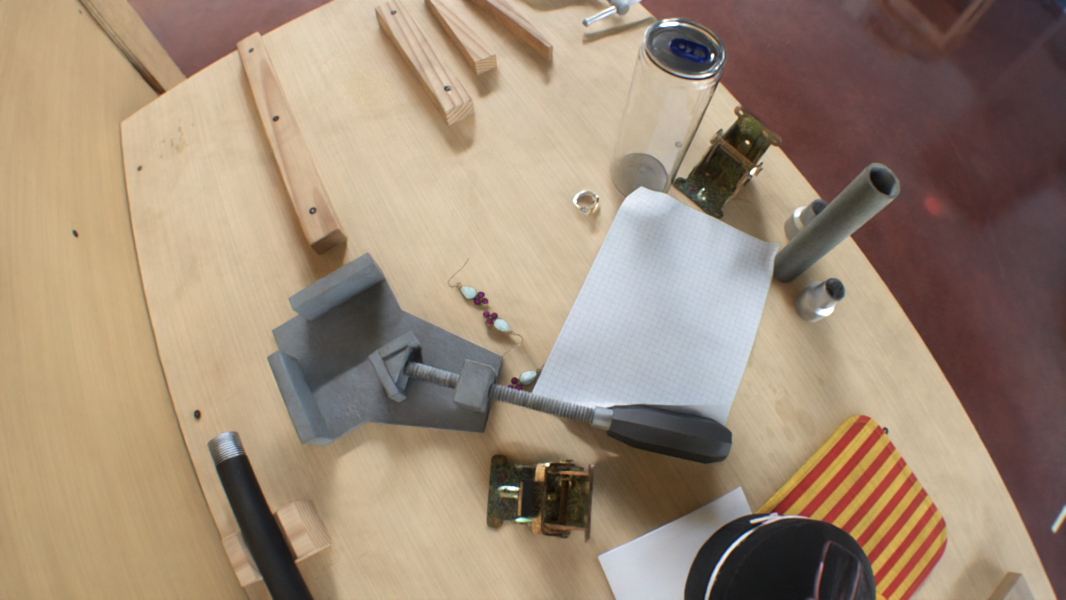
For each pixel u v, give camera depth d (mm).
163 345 377
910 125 1589
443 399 360
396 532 335
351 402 358
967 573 312
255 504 300
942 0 1914
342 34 496
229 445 313
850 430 355
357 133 448
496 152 440
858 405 365
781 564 251
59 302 270
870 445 351
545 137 445
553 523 310
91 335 294
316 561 325
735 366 376
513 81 468
